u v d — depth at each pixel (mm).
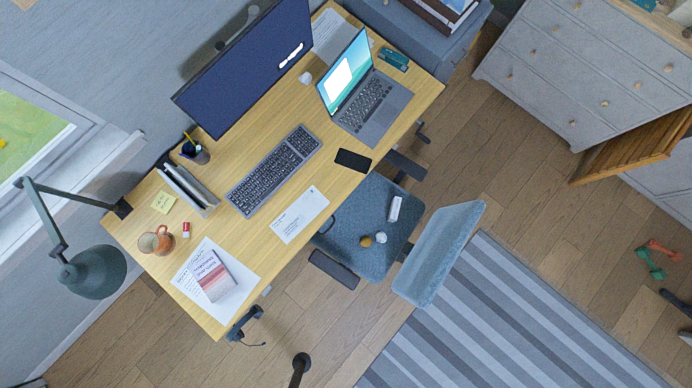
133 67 980
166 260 1237
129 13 862
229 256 1239
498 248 1970
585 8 1405
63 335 1746
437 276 1018
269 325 1885
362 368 1838
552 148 2107
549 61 1717
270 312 1899
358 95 1364
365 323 1887
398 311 1901
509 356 1846
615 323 1888
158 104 1159
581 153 2100
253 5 1094
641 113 1589
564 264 1956
